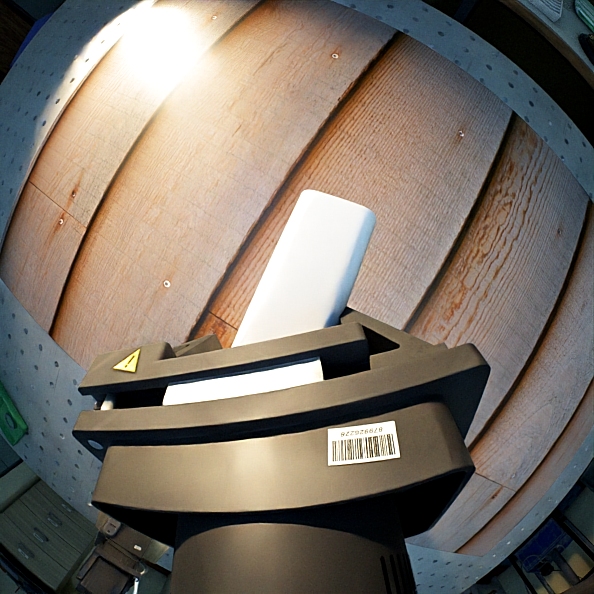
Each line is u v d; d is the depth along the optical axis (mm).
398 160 350
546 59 561
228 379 70
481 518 404
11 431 428
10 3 502
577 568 703
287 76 342
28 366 407
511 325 365
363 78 338
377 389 55
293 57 337
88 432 59
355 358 71
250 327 120
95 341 392
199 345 109
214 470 51
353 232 126
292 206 362
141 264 377
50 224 376
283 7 324
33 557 657
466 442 386
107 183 366
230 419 57
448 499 52
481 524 406
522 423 380
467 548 415
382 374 58
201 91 348
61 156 364
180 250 373
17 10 616
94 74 345
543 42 499
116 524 388
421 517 75
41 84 348
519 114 328
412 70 331
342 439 51
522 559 1026
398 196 355
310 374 66
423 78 332
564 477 393
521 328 365
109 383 73
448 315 368
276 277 123
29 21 806
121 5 325
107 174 365
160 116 354
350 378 59
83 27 331
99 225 373
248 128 353
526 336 365
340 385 58
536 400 375
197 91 348
